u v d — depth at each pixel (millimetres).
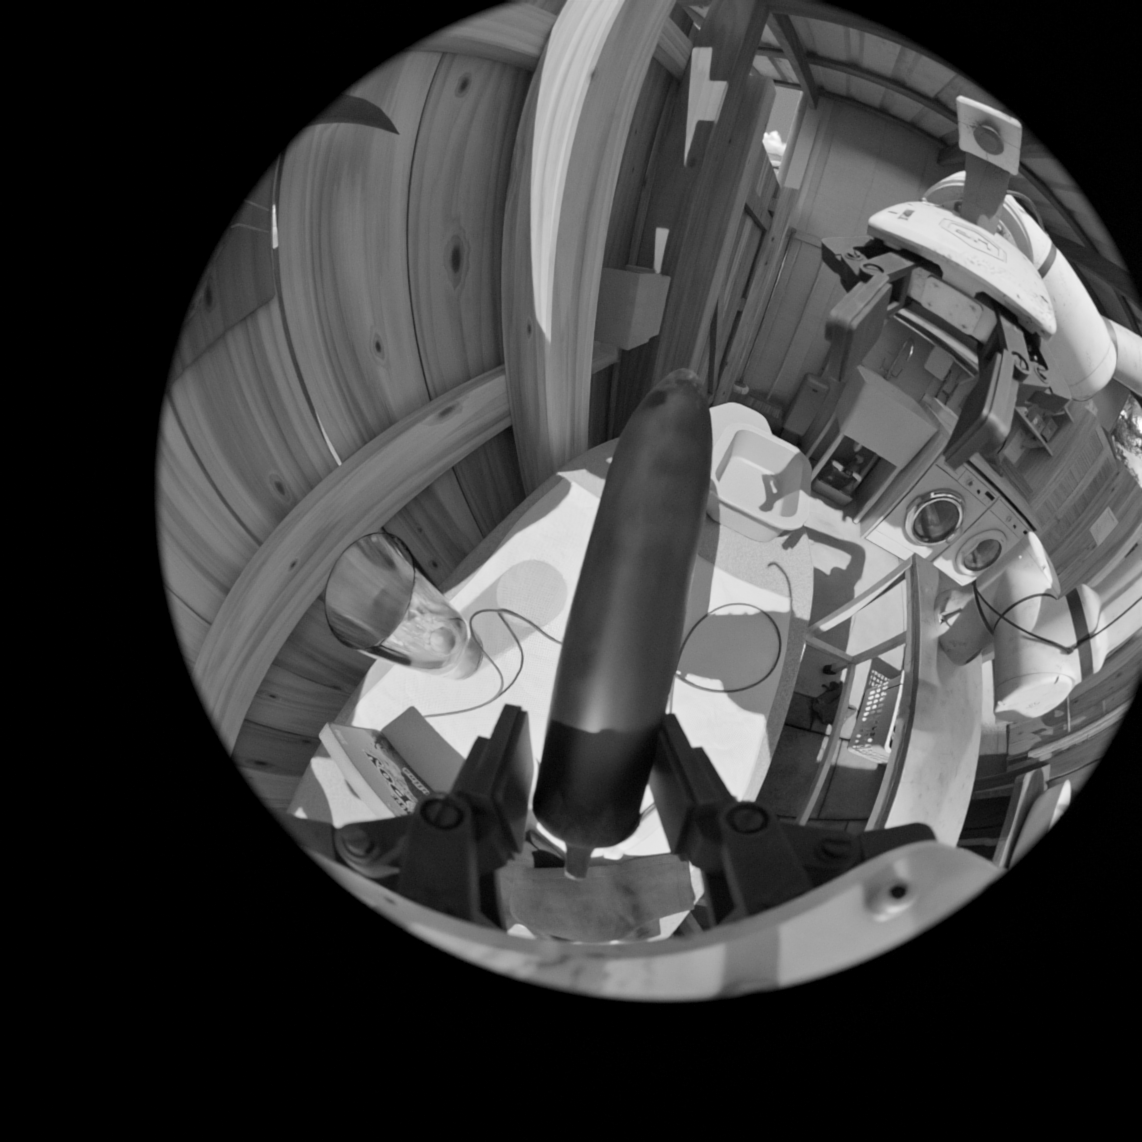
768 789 656
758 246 1255
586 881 69
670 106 215
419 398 255
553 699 64
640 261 438
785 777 692
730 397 2228
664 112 223
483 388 310
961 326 71
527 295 241
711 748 186
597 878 73
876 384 1527
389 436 218
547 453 389
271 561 84
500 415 361
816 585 1367
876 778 632
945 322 80
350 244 80
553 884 57
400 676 155
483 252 222
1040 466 916
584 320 304
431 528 349
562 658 72
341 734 60
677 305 505
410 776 89
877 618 1266
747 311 1511
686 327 727
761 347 1871
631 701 62
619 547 91
